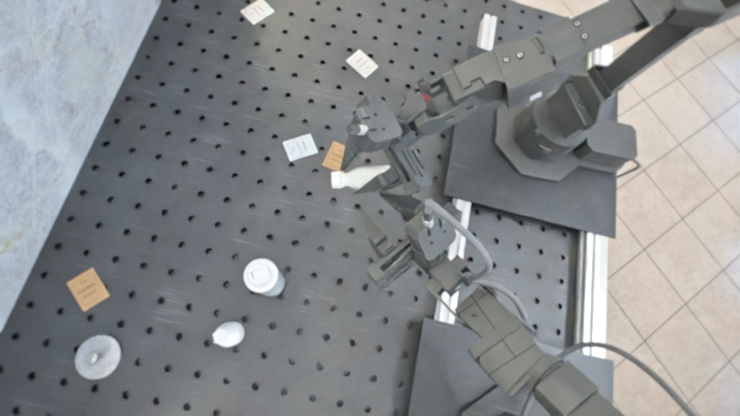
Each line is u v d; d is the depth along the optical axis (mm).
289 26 853
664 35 523
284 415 642
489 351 407
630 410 1592
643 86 2088
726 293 1810
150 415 614
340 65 845
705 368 1691
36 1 536
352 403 662
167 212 716
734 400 1670
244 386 645
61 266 655
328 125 802
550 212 779
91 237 674
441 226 413
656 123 2031
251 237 714
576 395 352
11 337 616
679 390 1646
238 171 745
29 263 640
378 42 876
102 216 686
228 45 818
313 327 687
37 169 609
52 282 646
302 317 689
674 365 1674
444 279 450
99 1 651
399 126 436
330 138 793
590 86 649
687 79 2149
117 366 626
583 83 660
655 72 2129
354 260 731
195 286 677
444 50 897
